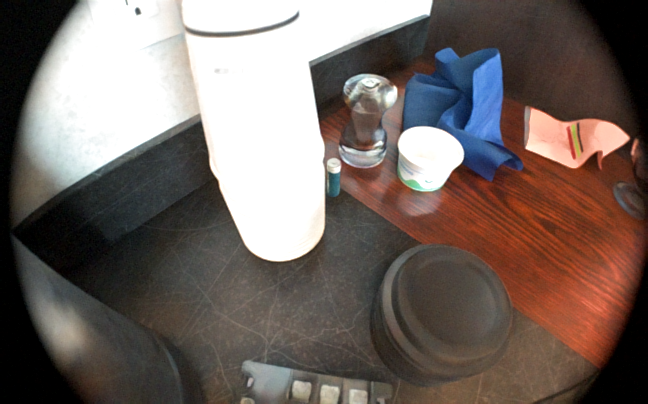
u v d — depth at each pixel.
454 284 0.187
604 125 0.344
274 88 0.148
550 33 0.413
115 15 0.183
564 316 0.236
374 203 0.320
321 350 0.223
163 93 0.254
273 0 0.141
